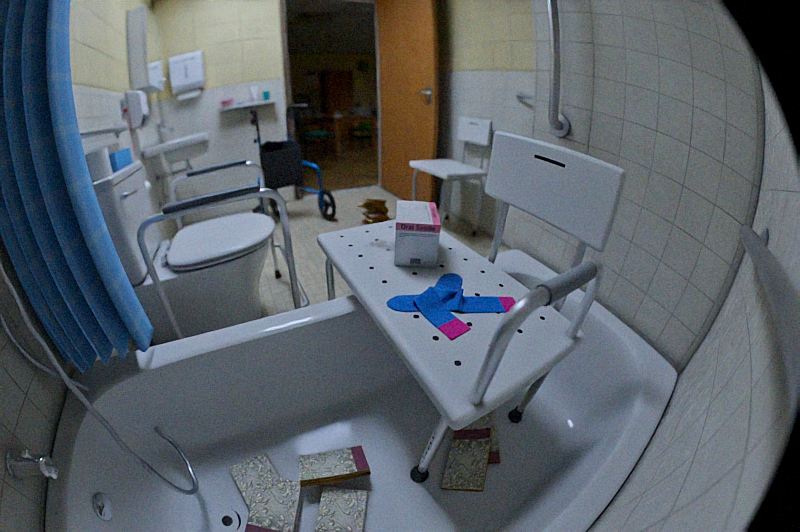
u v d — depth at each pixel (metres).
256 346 0.675
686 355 0.374
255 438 0.728
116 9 0.742
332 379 0.808
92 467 0.389
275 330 0.684
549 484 0.481
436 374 0.458
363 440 0.725
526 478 0.553
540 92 0.662
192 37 1.657
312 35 4.194
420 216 0.713
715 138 0.181
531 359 0.458
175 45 1.637
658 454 0.215
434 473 0.624
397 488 0.602
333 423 0.773
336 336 0.750
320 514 0.534
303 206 2.690
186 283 0.972
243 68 1.995
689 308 0.368
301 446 0.715
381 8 1.934
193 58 1.697
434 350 0.503
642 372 0.442
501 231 0.720
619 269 0.592
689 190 0.314
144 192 1.023
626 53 0.322
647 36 0.226
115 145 1.038
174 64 1.659
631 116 0.410
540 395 0.755
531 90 1.253
